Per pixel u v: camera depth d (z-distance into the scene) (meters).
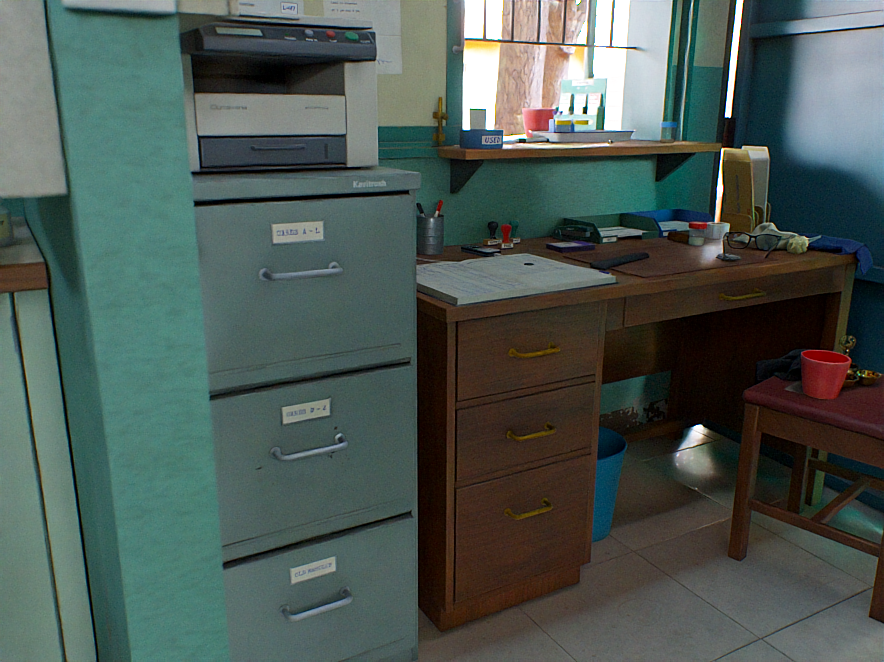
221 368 1.292
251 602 1.425
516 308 1.594
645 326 2.617
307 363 1.367
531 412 1.705
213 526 0.848
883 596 1.808
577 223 2.298
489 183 2.233
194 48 1.239
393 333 1.438
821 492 2.354
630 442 2.526
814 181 2.409
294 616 1.437
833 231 2.372
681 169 2.589
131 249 0.739
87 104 0.692
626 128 2.632
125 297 0.746
